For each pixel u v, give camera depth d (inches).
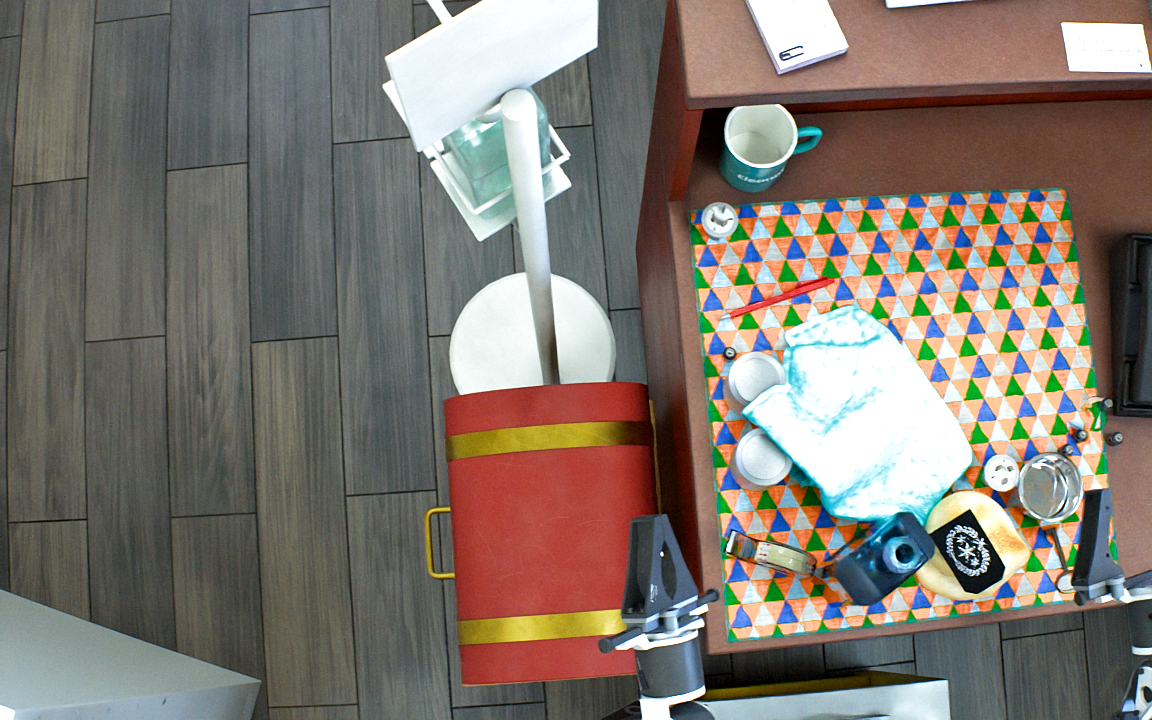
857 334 58.04
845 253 59.57
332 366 88.98
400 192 91.48
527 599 61.35
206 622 85.46
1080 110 60.98
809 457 54.28
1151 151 60.52
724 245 59.72
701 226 59.92
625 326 89.29
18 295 90.36
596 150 91.92
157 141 92.60
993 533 53.69
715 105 49.10
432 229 90.89
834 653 84.53
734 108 57.19
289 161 92.09
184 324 89.74
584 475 62.54
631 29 93.82
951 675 84.05
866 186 60.27
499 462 62.87
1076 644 84.27
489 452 63.04
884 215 59.92
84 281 90.50
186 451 87.89
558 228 90.78
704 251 59.67
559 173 54.20
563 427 62.90
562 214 90.98
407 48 35.40
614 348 88.71
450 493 64.15
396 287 90.07
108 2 95.07
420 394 88.51
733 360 58.62
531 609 61.24
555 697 84.23
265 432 88.10
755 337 58.82
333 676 84.66
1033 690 83.70
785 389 55.46
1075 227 59.75
